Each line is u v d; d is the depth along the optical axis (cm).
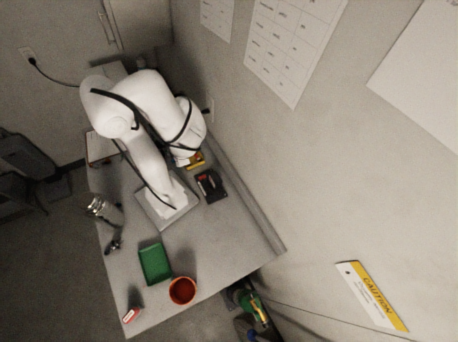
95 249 139.4
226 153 78.7
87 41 101.2
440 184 18.4
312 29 25.1
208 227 69.2
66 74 109.5
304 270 55.4
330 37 23.5
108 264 58.8
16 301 112.5
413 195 21.5
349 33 21.1
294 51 29.7
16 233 137.2
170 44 89.5
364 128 24.7
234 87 52.6
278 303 90.8
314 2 22.9
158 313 53.0
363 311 36.9
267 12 30.8
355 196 30.3
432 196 19.5
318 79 28.2
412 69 16.9
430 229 20.7
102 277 129.5
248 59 41.6
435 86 15.8
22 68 93.5
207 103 74.8
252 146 57.0
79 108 132.5
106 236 63.6
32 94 107.0
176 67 95.4
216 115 72.6
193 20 57.4
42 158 134.9
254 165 60.6
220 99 63.9
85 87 31.5
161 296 55.6
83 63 109.9
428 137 18.0
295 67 31.1
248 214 73.2
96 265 133.3
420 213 21.3
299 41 28.0
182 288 57.1
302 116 34.7
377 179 25.5
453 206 17.8
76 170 175.3
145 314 52.4
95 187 73.2
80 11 87.9
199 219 70.5
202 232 68.0
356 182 29.2
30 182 158.8
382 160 23.9
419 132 18.7
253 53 39.1
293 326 83.0
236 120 59.7
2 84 93.6
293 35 28.4
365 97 22.8
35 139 131.4
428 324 24.0
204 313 124.4
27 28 81.4
